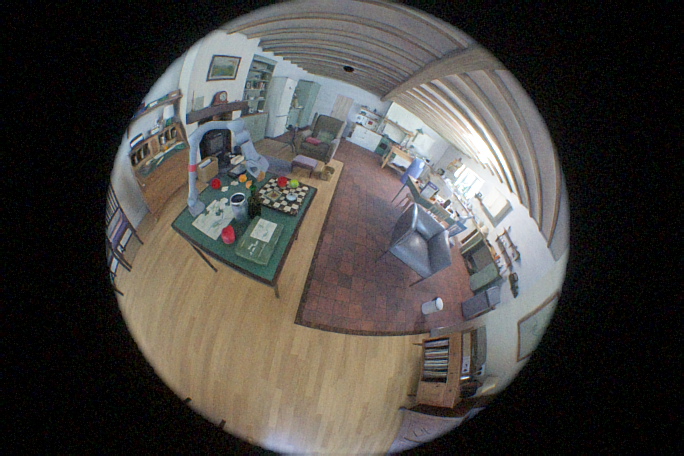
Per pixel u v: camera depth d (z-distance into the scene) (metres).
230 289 0.933
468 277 2.456
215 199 0.657
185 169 1.075
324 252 1.576
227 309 0.812
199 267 0.880
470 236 2.896
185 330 0.445
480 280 2.028
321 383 0.668
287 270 1.285
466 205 3.455
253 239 0.583
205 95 0.678
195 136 0.283
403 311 1.396
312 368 0.756
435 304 1.301
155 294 0.384
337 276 1.441
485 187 2.752
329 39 0.707
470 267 2.655
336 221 1.960
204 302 0.728
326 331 1.032
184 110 0.534
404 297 1.534
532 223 0.904
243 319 0.829
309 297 1.196
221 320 0.723
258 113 2.192
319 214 1.928
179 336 0.358
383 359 0.948
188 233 0.460
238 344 0.664
